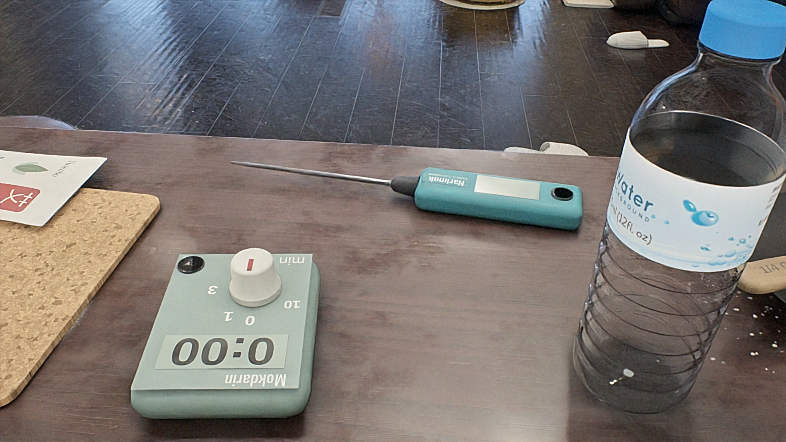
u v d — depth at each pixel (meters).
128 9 3.190
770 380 0.314
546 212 0.402
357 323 0.342
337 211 0.423
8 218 0.394
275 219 0.415
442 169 0.434
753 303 0.358
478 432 0.289
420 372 0.316
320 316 0.345
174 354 0.290
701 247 0.234
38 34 2.908
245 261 0.312
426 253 0.389
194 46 2.815
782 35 0.204
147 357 0.289
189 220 0.412
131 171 0.458
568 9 3.284
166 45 2.820
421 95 2.455
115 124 2.238
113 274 0.370
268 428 0.289
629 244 0.250
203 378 0.280
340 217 0.417
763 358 0.326
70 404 0.297
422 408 0.299
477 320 0.345
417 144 2.156
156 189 0.440
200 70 2.611
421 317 0.346
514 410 0.299
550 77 2.607
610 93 2.496
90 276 0.361
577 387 0.310
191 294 0.322
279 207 0.425
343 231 0.405
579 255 0.390
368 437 0.286
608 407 0.301
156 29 2.974
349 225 0.411
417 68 2.658
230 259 0.344
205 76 2.566
